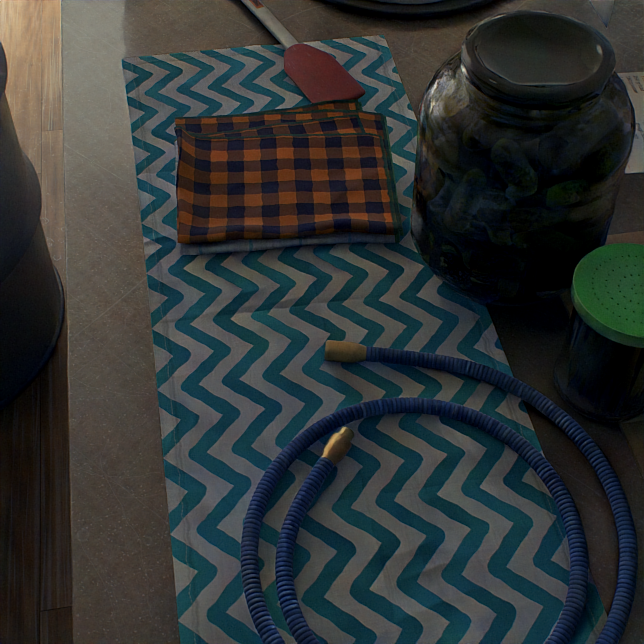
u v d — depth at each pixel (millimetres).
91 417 707
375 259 812
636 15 1055
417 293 788
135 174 878
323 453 673
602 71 654
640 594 623
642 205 860
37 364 1872
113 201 855
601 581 629
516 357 747
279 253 815
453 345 753
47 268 1867
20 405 1829
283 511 658
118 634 602
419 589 623
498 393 724
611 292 647
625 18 1051
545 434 702
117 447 690
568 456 690
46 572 1612
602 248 673
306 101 949
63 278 2039
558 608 616
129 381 728
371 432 700
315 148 889
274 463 669
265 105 941
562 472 681
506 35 685
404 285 793
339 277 798
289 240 813
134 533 647
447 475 678
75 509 658
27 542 1647
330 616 610
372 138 901
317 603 616
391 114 937
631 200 864
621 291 648
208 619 608
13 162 1646
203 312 772
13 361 1793
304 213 832
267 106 940
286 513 657
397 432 700
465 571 631
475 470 680
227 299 781
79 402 715
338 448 672
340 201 844
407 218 844
